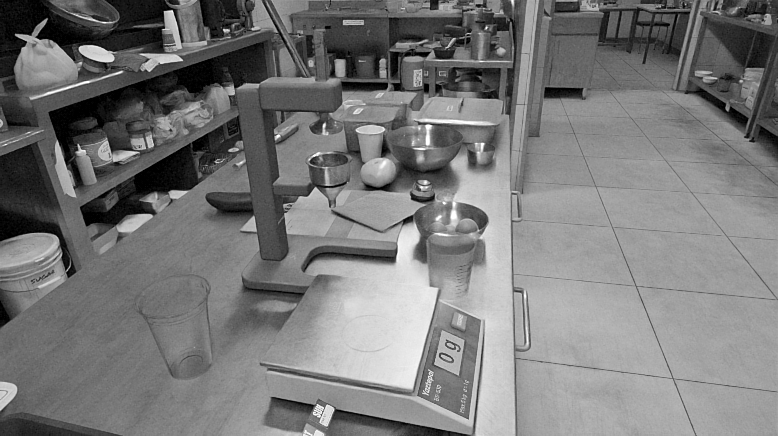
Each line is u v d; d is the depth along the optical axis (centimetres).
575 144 416.1
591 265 250.6
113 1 307.6
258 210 85.5
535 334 205.0
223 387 66.1
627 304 221.6
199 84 402.0
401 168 135.9
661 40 867.5
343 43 632.8
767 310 215.7
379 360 60.4
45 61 199.8
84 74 230.1
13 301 203.7
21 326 78.3
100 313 80.9
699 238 272.5
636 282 236.6
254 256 91.8
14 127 196.3
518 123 308.4
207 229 106.4
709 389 176.8
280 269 87.7
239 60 409.9
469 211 103.5
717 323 208.7
